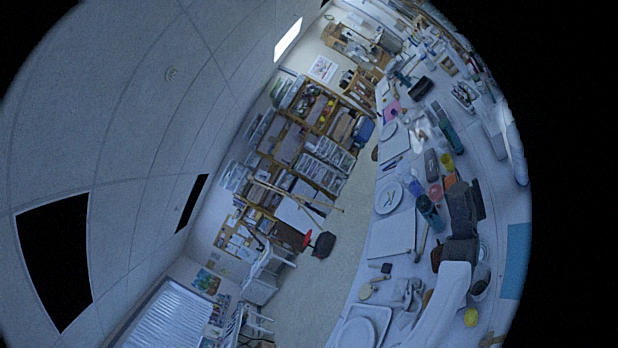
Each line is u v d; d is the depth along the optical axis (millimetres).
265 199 3550
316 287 2283
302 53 2510
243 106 2565
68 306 668
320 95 2860
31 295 284
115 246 1231
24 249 267
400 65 850
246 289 3549
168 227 2414
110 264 1227
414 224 554
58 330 495
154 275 2693
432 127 486
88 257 880
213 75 1240
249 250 3856
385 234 726
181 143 1555
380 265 677
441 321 95
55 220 496
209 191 3618
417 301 380
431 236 443
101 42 220
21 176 194
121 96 582
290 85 2580
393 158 876
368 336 488
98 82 384
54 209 472
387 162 934
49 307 444
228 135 2817
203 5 445
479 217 137
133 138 892
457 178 256
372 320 539
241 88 2000
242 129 3214
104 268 1141
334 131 2776
